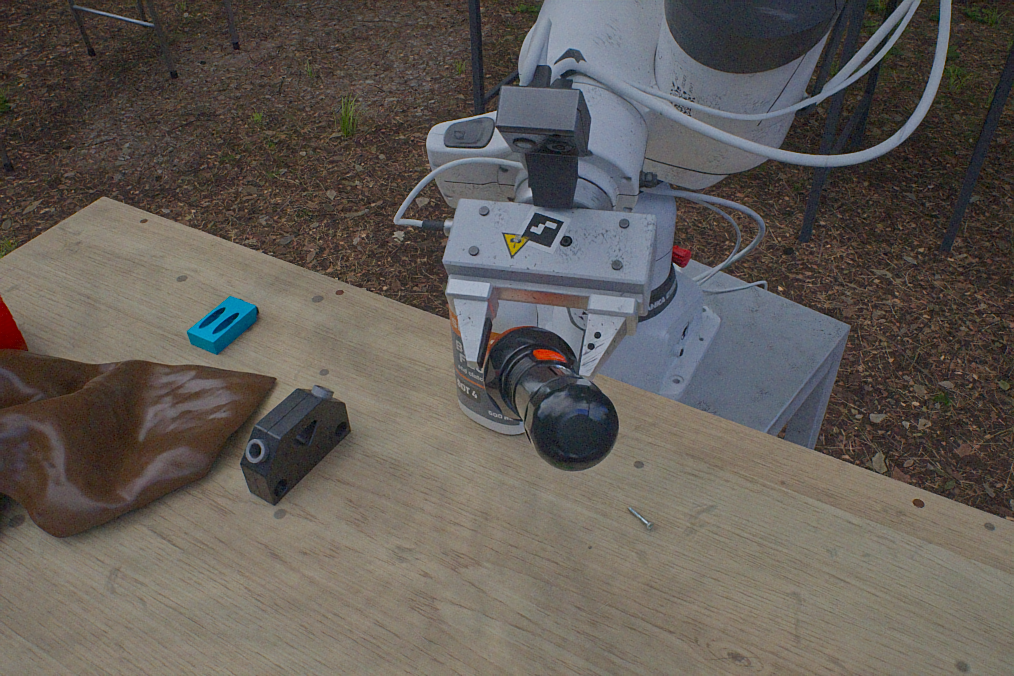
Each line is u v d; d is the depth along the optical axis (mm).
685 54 502
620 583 659
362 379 832
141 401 812
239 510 719
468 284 504
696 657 613
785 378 992
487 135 523
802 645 617
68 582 671
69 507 687
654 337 924
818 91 546
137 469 728
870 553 673
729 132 538
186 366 840
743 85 499
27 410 711
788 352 1024
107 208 1069
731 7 456
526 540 690
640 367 944
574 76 522
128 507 703
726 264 1039
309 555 684
